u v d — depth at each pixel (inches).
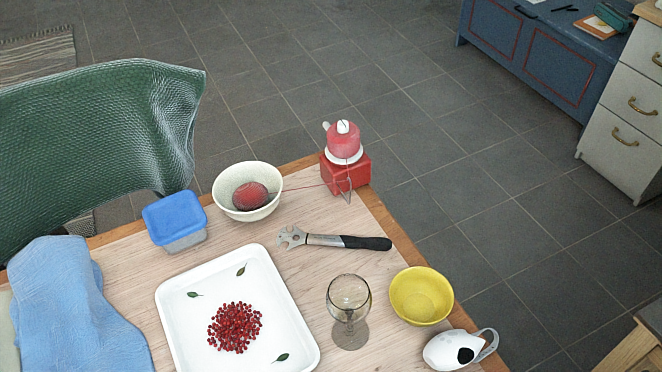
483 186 80.66
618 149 74.24
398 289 35.70
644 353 29.58
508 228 74.48
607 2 85.19
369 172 43.00
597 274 68.24
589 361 59.92
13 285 33.64
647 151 69.75
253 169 43.27
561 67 84.62
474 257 71.15
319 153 47.38
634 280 67.32
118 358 32.94
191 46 115.87
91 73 43.40
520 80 100.35
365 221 41.26
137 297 37.21
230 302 36.45
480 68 103.98
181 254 39.80
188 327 35.20
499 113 93.40
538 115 92.44
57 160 46.22
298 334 34.40
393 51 110.18
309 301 36.28
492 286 67.79
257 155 88.48
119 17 127.70
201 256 39.57
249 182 41.71
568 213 75.92
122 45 117.72
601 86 78.49
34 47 118.60
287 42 115.05
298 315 34.60
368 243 38.21
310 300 36.33
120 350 33.30
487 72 102.85
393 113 94.92
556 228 74.05
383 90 100.23
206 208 43.13
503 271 69.30
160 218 39.32
